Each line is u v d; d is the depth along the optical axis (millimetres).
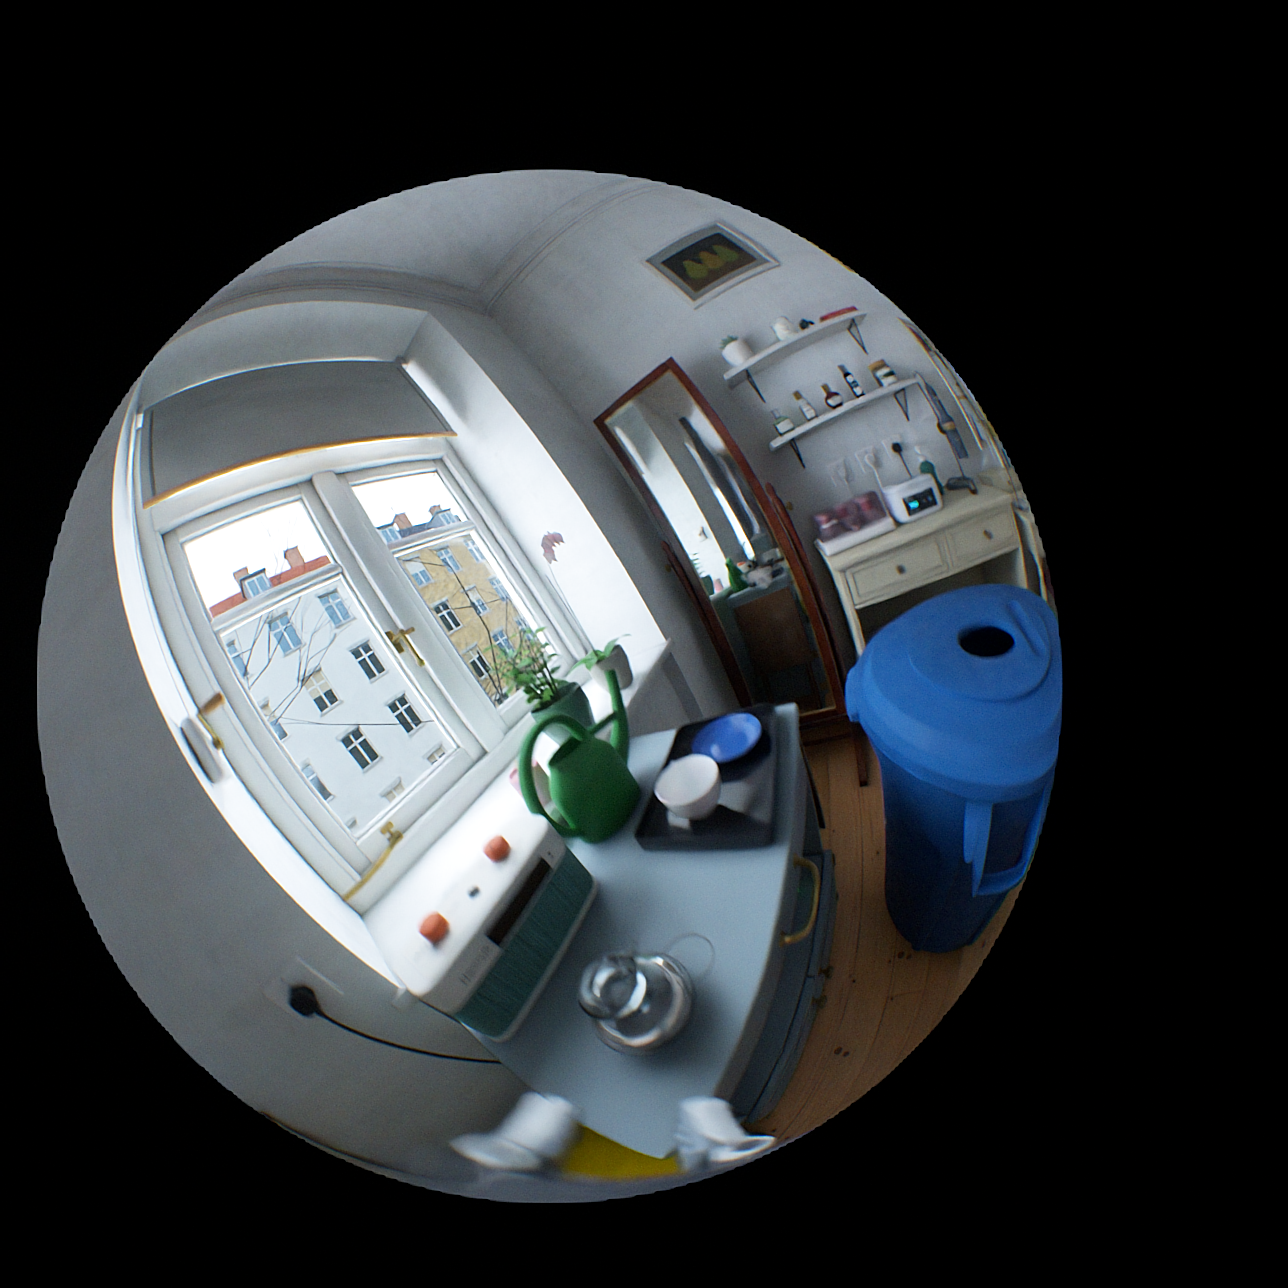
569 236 612
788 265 331
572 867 382
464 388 901
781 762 394
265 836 381
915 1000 219
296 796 564
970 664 252
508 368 947
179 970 141
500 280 867
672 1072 150
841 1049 276
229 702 511
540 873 342
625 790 506
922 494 462
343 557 752
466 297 908
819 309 423
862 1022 301
